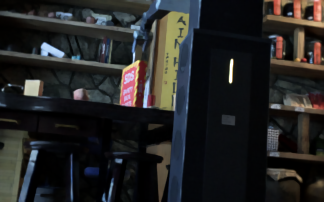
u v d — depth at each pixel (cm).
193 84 145.9
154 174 212.8
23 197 186.4
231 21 154.9
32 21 349.5
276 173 348.5
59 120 209.9
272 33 407.8
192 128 143.3
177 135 153.3
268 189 347.7
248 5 157.1
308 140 363.5
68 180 193.5
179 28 359.5
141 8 372.5
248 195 142.7
